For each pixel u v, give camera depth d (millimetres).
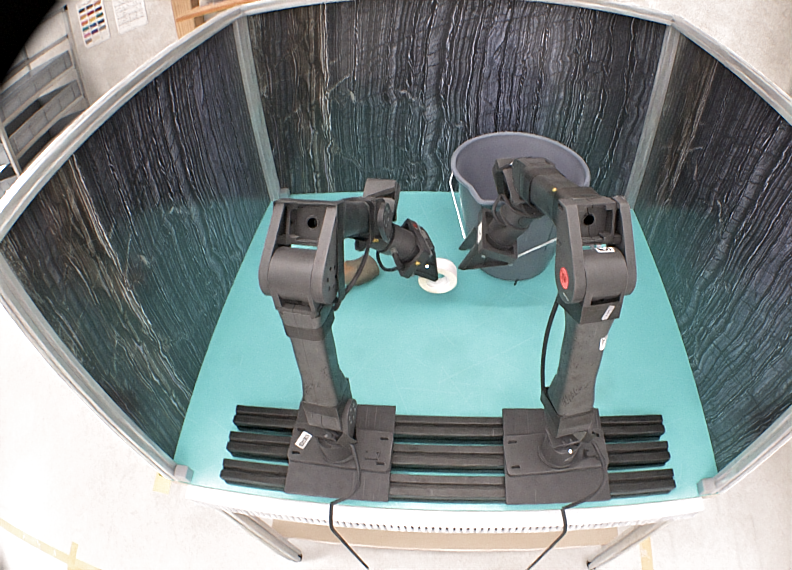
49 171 398
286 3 852
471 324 1044
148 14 1413
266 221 1270
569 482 771
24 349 1950
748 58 1587
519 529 787
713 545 1483
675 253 1064
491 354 995
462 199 994
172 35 1539
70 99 1459
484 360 985
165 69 624
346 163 1270
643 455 807
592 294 535
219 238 1016
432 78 1066
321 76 1047
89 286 553
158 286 764
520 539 1324
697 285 954
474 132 1195
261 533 1129
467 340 1017
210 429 858
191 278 895
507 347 1007
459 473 829
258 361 968
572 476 778
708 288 903
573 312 568
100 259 576
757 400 704
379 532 1328
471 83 1077
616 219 553
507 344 1012
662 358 996
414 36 971
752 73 598
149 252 723
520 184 687
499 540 1322
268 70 1016
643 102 1083
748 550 1451
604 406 919
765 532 1489
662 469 788
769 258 672
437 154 1252
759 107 637
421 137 1208
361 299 1084
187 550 1424
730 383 804
